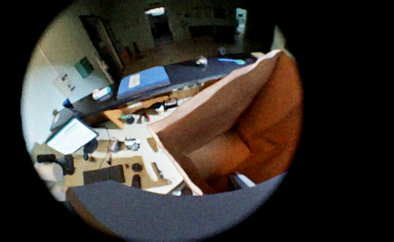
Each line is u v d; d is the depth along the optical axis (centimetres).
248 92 11.7
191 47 359.0
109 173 51.8
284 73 8.2
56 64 71.3
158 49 413.1
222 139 33.6
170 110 78.8
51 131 57.3
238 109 18.5
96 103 54.6
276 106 12.1
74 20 89.5
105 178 49.8
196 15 333.2
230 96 9.8
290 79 7.2
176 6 295.0
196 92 80.9
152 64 311.0
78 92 112.4
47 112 56.9
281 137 11.9
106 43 259.1
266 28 315.1
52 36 54.6
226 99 9.7
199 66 54.8
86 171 53.7
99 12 180.5
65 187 43.6
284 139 11.0
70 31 87.3
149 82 51.3
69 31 85.0
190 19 350.7
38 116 44.8
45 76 55.8
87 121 82.0
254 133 20.9
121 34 359.7
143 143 65.3
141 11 295.4
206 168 29.8
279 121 11.5
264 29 326.8
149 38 406.8
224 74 47.6
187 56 302.8
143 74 58.7
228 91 9.0
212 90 7.6
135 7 274.7
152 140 65.5
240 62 51.5
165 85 49.6
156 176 49.3
